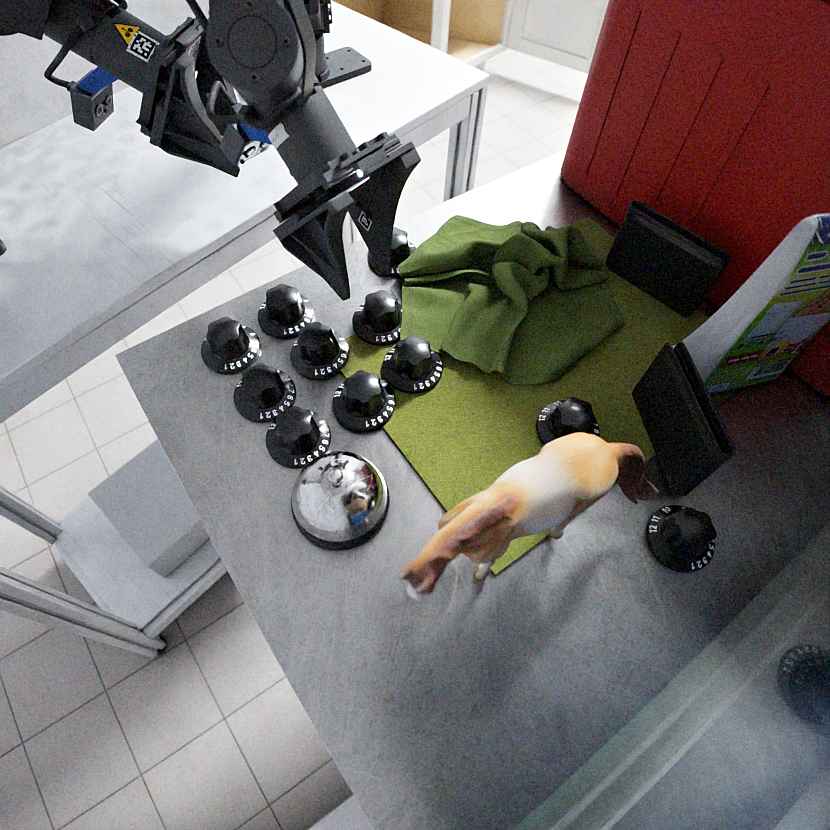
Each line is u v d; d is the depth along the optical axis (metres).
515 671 0.415
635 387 0.533
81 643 1.230
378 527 0.458
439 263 0.589
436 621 0.432
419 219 0.667
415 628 0.429
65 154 0.698
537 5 2.214
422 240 0.648
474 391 0.538
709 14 0.457
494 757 0.385
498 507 0.340
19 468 1.444
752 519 0.483
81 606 0.907
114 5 0.463
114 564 1.181
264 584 0.442
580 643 0.427
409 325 0.569
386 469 0.497
